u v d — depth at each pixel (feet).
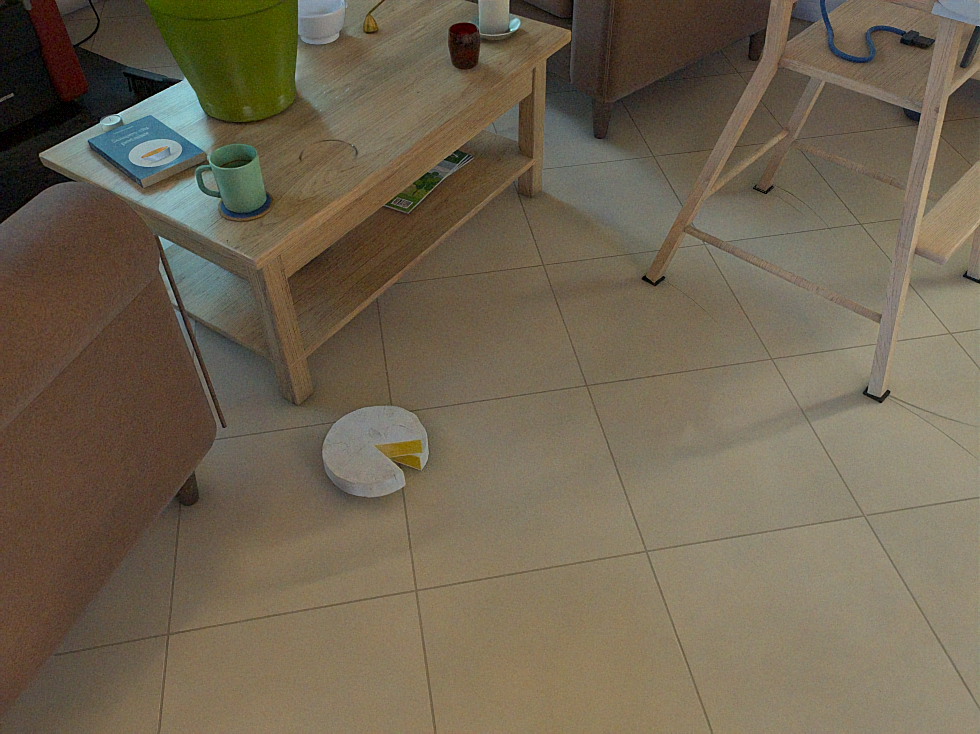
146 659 4.487
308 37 6.273
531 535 4.980
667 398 5.716
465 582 4.771
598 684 4.362
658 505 5.118
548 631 4.563
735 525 5.015
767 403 5.676
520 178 7.280
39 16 7.743
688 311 6.316
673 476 5.266
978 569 4.807
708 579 4.771
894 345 5.505
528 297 6.446
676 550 4.901
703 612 4.633
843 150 7.798
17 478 3.477
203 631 4.590
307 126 5.540
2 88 7.790
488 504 5.135
